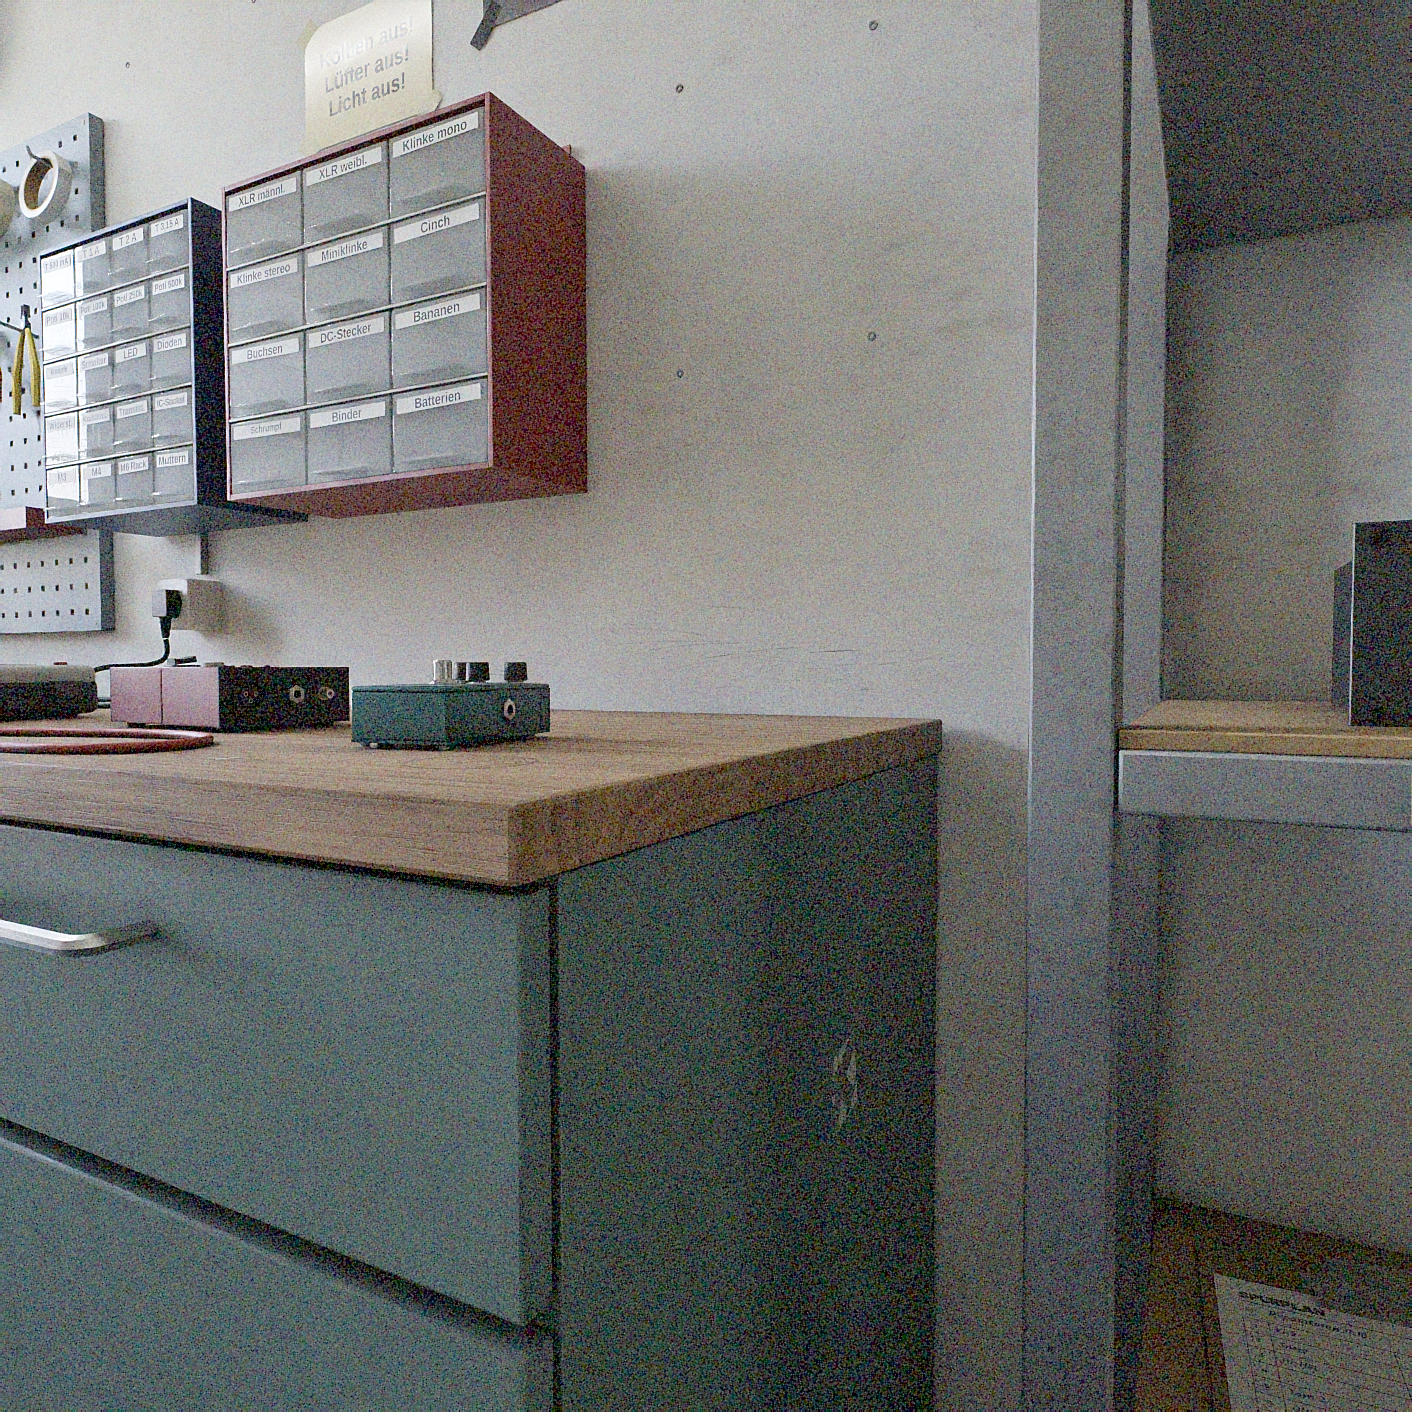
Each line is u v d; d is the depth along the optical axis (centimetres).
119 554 140.7
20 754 51.1
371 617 117.3
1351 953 71.4
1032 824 41.2
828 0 87.8
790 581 91.4
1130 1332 75.2
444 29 108.9
